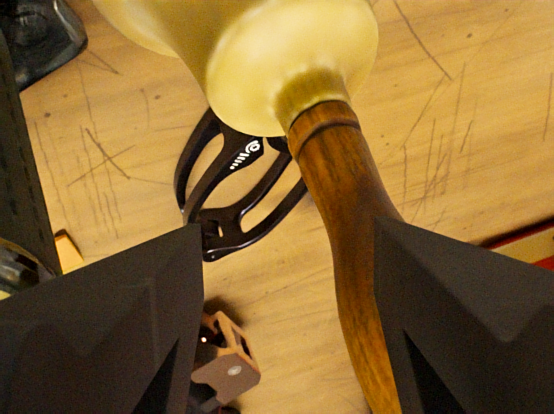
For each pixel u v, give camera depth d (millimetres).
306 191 354
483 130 395
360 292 214
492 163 412
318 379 489
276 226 395
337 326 461
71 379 85
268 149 362
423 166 399
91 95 318
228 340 400
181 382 131
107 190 350
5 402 71
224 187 369
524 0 352
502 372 90
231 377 408
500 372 91
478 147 402
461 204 426
